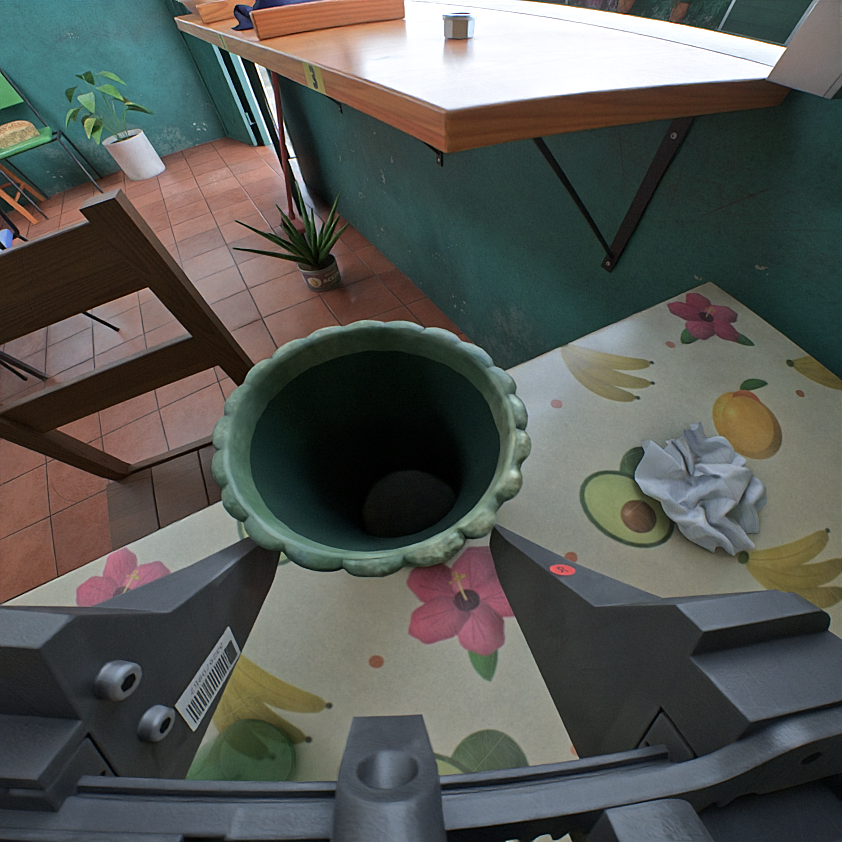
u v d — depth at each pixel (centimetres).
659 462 25.4
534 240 67.6
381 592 23.2
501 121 17.9
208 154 229.5
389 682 20.4
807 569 22.1
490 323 106.0
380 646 21.5
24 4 137.1
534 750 18.2
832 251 28.7
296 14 32.4
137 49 175.2
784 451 26.7
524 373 31.1
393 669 20.8
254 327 133.6
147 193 203.7
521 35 28.5
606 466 26.8
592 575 8.0
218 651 7.2
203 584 7.0
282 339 129.7
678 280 46.1
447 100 17.1
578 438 28.0
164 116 214.5
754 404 28.9
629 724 5.3
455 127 17.3
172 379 46.4
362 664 21.0
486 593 23.0
